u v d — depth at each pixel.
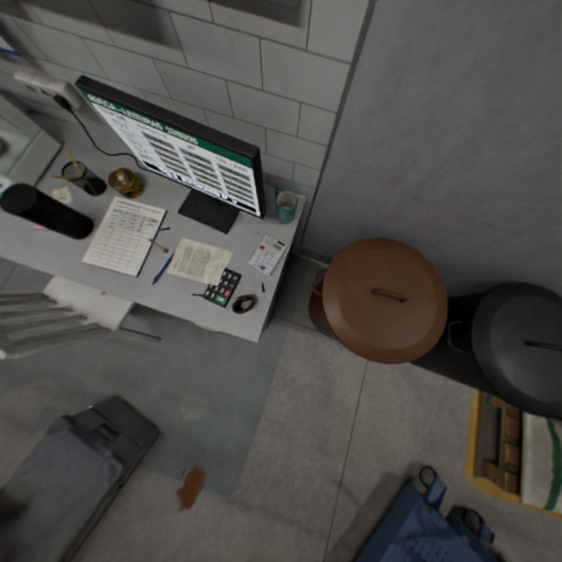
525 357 0.784
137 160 0.868
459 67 0.372
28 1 0.492
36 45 0.596
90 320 1.013
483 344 0.799
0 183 0.753
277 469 1.278
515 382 0.766
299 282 1.539
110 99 0.480
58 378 1.335
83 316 1.013
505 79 0.368
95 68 0.607
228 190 0.641
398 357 0.777
